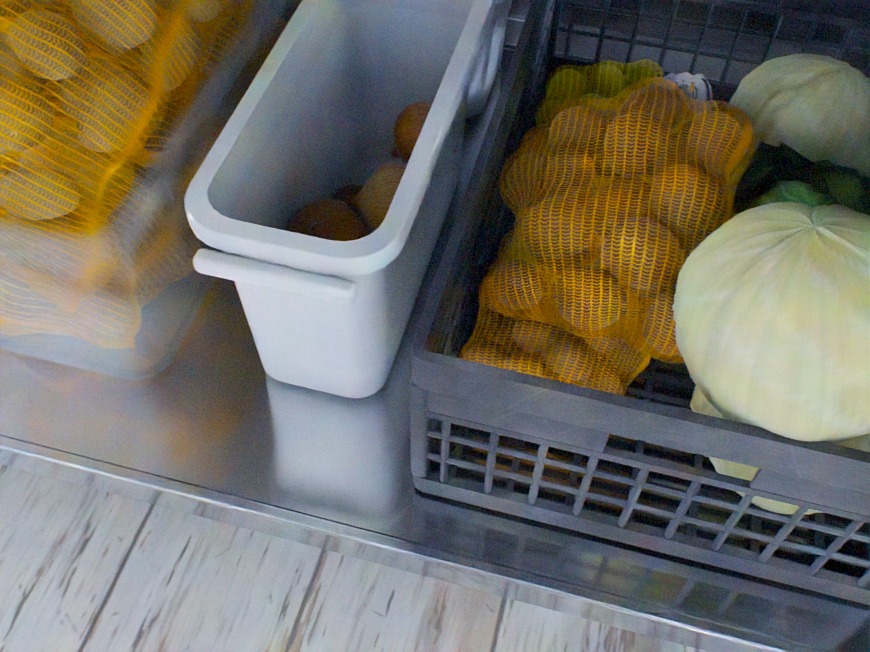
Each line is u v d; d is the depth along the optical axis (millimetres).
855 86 853
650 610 689
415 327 848
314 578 895
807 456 555
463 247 676
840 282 520
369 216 781
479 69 966
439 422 772
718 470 699
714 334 555
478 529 727
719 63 1118
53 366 816
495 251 892
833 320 514
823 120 842
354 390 780
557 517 711
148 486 747
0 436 773
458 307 746
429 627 868
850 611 691
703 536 726
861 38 1055
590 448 617
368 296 672
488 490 710
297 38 750
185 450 766
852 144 849
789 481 584
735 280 551
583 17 1128
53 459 760
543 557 713
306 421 785
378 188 768
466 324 814
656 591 698
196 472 754
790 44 1084
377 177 772
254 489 745
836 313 514
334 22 829
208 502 740
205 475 752
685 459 768
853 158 856
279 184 768
